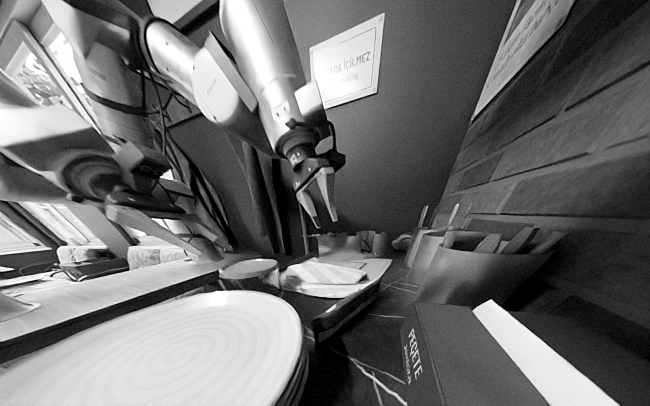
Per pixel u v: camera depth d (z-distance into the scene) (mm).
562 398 78
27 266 2129
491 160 347
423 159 590
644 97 139
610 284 136
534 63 277
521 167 258
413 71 479
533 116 254
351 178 699
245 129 310
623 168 141
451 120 513
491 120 373
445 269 201
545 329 127
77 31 300
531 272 166
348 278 337
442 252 201
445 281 206
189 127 782
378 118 562
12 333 314
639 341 116
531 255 151
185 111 730
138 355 145
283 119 253
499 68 374
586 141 173
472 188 409
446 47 438
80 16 286
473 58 435
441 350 115
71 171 201
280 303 189
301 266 375
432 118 523
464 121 506
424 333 132
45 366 128
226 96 261
